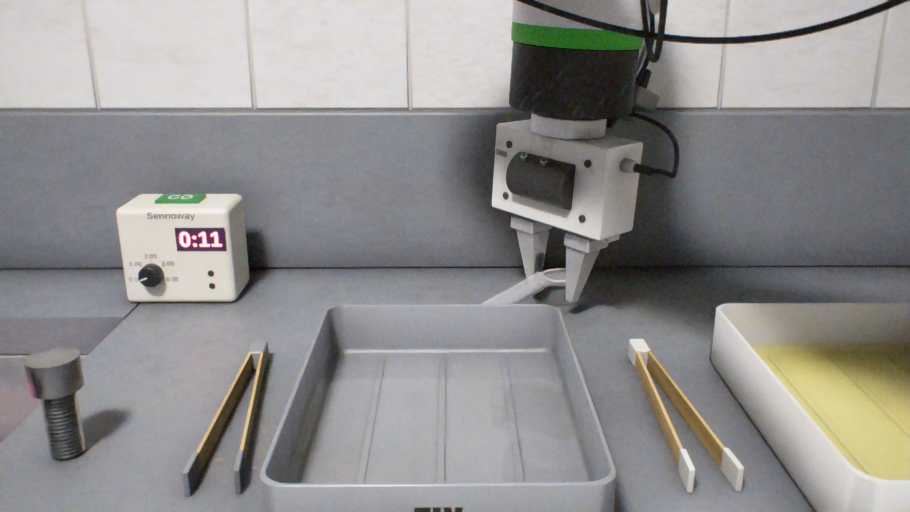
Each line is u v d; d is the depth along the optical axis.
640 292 0.766
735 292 0.766
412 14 0.768
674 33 0.776
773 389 0.492
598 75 0.603
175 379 0.593
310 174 0.799
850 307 0.608
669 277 0.806
